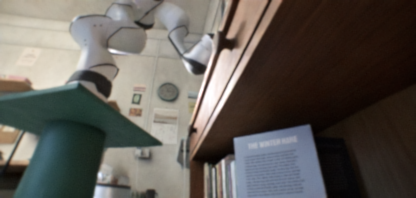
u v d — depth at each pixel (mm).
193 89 2429
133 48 605
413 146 282
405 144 292
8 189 1259
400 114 303
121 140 510
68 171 342
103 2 2221
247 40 232
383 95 318
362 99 331
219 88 363
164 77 2426
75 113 350
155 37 2707
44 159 334
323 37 197
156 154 1952
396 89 299
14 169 1375
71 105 319
